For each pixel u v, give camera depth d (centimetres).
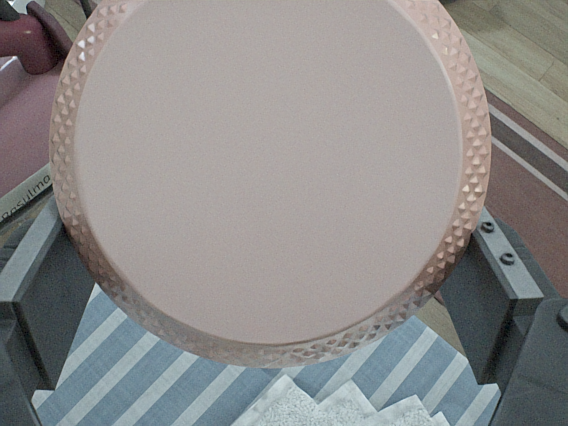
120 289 8.8
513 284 8.3
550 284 9.0
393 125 8.3
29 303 7.6
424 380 34.9
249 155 8.3
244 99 8.1
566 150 146.9
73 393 33.2
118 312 35.9
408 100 8.3
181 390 33.8
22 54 34.0
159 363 34.5
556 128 150.9
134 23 7.8
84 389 33.4
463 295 10.0
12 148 35.4
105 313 35.8
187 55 7.9
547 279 9.1
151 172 8.2
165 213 8.3
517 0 174.4
